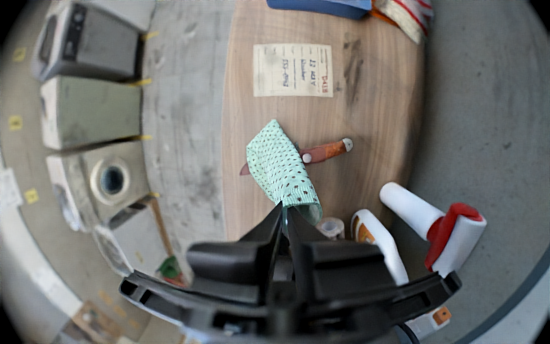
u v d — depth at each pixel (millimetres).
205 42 921
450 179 182
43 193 392
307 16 196
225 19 853
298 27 205
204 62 981
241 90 249
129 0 444
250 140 278
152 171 1303
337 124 262
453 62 138
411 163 276
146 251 1201
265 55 226
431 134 230
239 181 304
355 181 295
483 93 97
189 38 900
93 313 576
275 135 231
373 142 268
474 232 86
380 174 288
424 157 253
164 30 850
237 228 343
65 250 534
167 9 766
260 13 197
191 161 1254
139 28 723
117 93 756
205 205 1391
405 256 266
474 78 106
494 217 87
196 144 1204
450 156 183
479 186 121
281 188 133
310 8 180
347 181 296
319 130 267
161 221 1478
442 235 128
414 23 156
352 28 198
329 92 243
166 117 1129
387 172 286
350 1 172
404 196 229
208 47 937
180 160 1255
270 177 179
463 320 74
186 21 837
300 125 266
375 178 291
